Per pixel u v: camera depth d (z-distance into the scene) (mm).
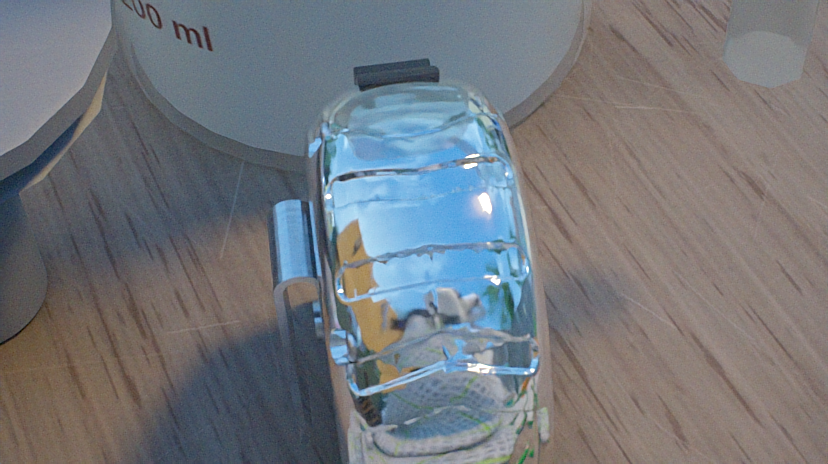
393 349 177
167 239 266
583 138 279
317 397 242
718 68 290
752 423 235
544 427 187
